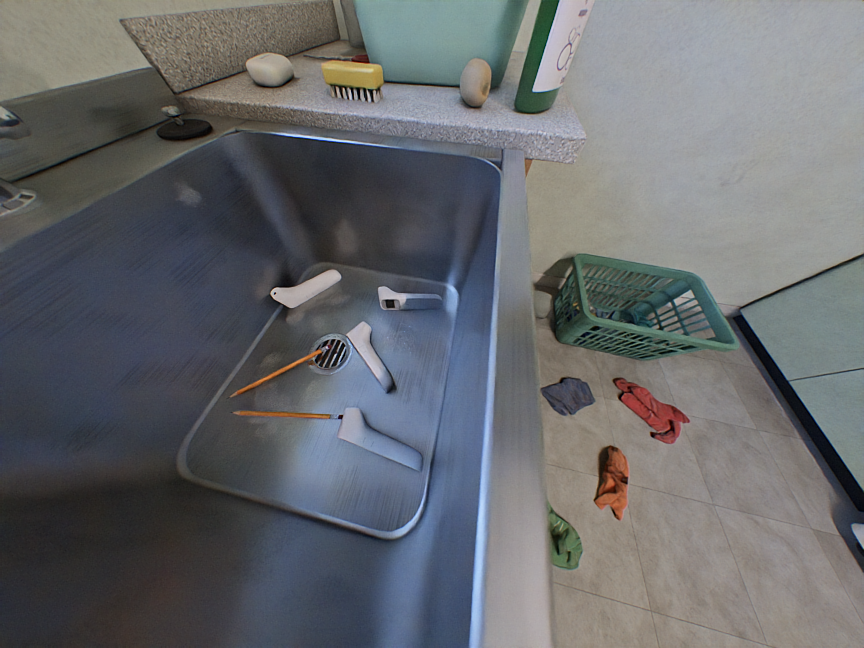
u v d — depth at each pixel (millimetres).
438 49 349
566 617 643
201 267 311
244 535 218
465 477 132
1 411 186
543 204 943
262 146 332
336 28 630
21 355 191
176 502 245
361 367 392
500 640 76
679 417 874
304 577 185
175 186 270
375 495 296
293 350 407
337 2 603
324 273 482
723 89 590
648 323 1060
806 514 781
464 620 88
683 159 726
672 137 688
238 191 342
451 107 330
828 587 686
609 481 788
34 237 188
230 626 134
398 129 315
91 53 267
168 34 315
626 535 742
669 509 781
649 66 584
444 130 304
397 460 287
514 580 84
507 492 99
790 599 671
